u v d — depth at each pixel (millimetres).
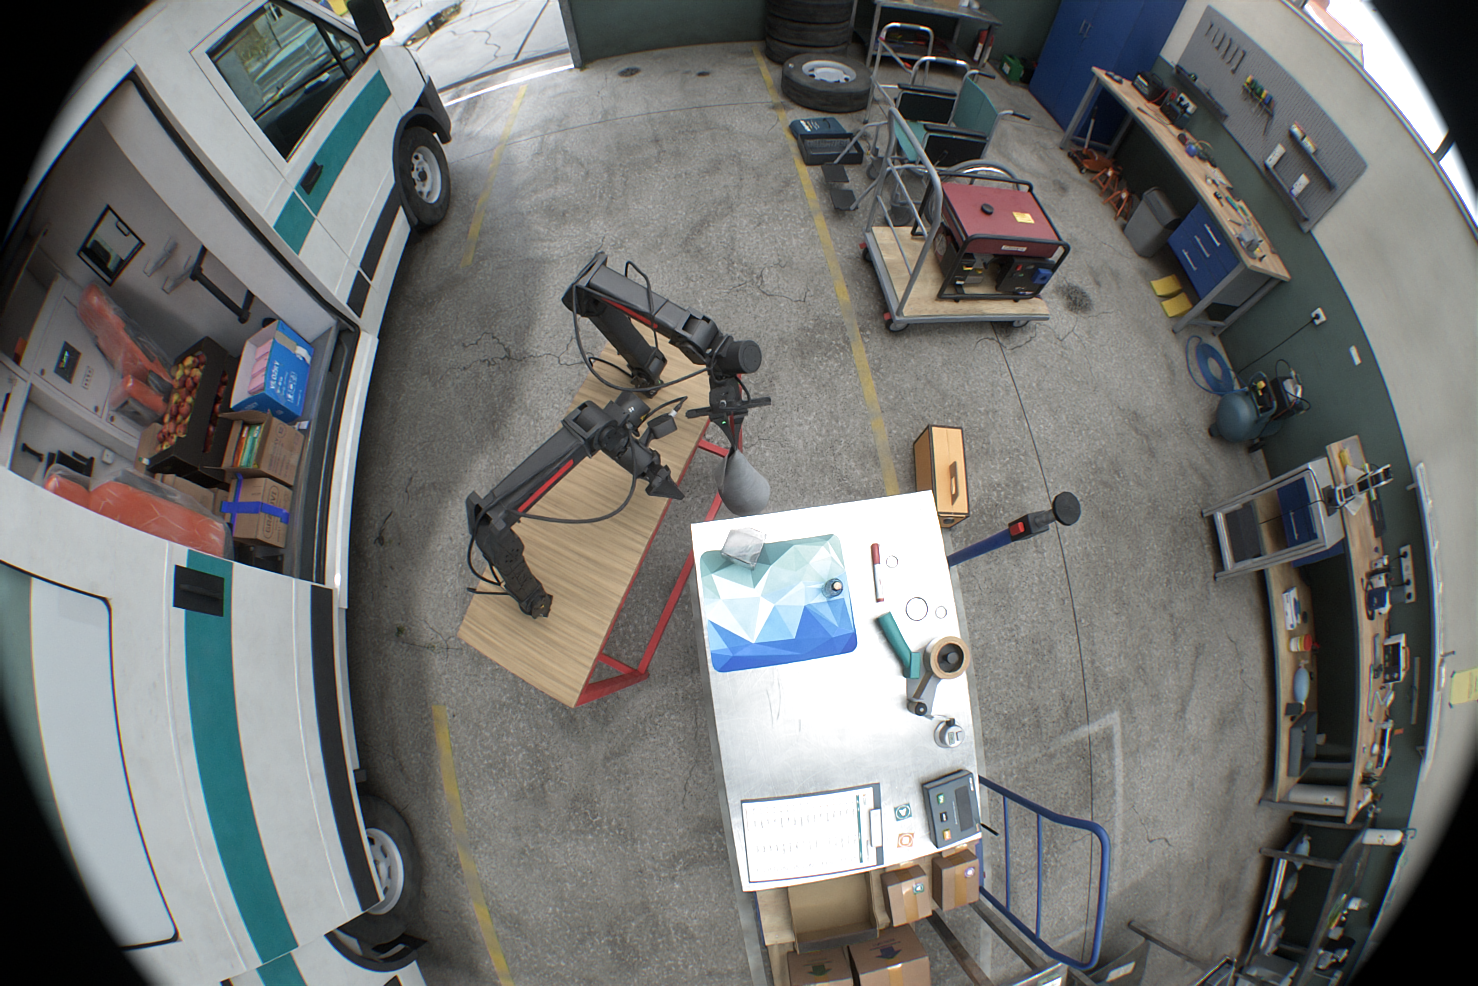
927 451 1950
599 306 919
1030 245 1804
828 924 1342
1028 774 1690
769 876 897
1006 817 1258
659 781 1714
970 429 2173
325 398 1670
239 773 704
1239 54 1141
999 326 2360
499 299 2398
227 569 897
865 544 1144
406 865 1388
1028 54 3292
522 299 2392
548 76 3238
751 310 2354
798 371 2251
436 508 2041
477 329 2339
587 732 1768
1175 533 2014
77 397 627
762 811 951
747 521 1159
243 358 1388
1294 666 1553
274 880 623
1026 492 2082
